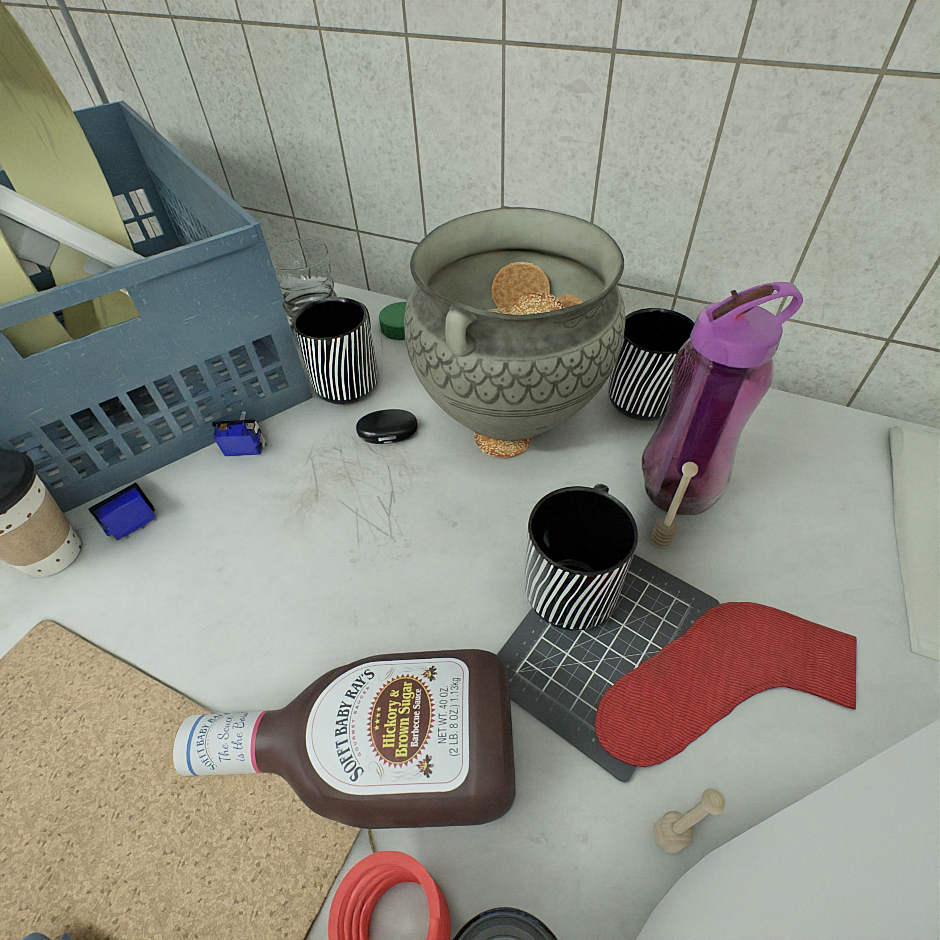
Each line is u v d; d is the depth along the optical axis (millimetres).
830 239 602
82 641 495
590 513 475
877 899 119
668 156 613
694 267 684
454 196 756
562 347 486
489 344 487
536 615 498
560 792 409
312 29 684
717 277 680
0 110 689
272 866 382
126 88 868
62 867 386
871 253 594
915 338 633
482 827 397
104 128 817
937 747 147
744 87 544
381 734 377
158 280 517
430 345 508
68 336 519
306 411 689
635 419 653
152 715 451
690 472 465
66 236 469
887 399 694
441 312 496
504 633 491
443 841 392
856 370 686
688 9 522
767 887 187
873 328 644
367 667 417
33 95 687
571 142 646
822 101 527
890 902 114
